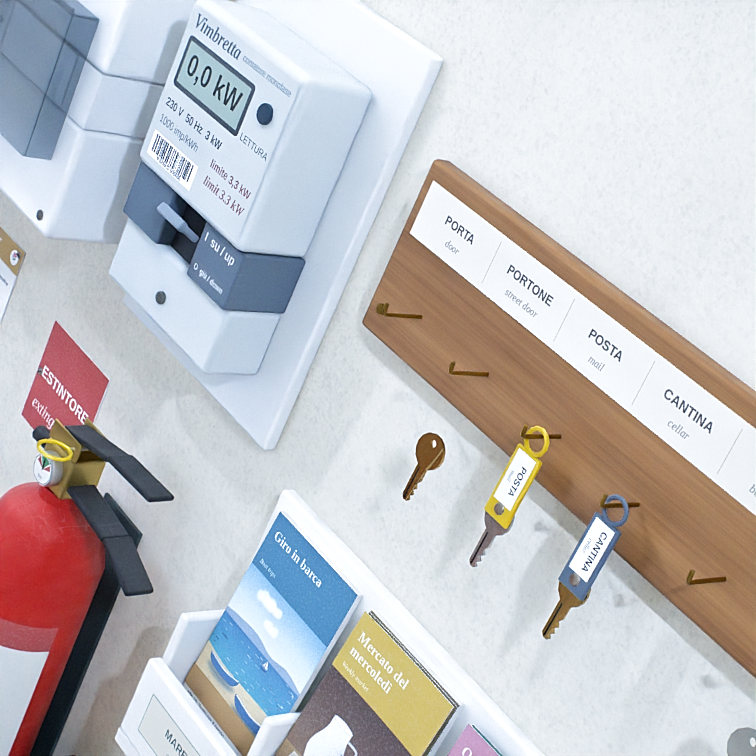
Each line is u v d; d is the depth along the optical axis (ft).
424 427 3.702
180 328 4.017
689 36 3.203
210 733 3.882
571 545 3.389
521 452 3.333
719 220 3.144
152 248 4.107
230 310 3.897
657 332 3.179
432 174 3.626
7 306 4.989
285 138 3.697
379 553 3.798
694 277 3.183
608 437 3.259
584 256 3.380
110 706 4.557
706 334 3.160
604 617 3.323
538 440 3.389
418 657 3.632
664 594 3.155
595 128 3.366
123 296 4.553
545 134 3.463
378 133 3.772
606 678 3.316
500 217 3.478
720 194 3.144
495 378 3.479
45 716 4.767
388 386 3.788
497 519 3.370
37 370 4.849
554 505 3.424
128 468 4.112
